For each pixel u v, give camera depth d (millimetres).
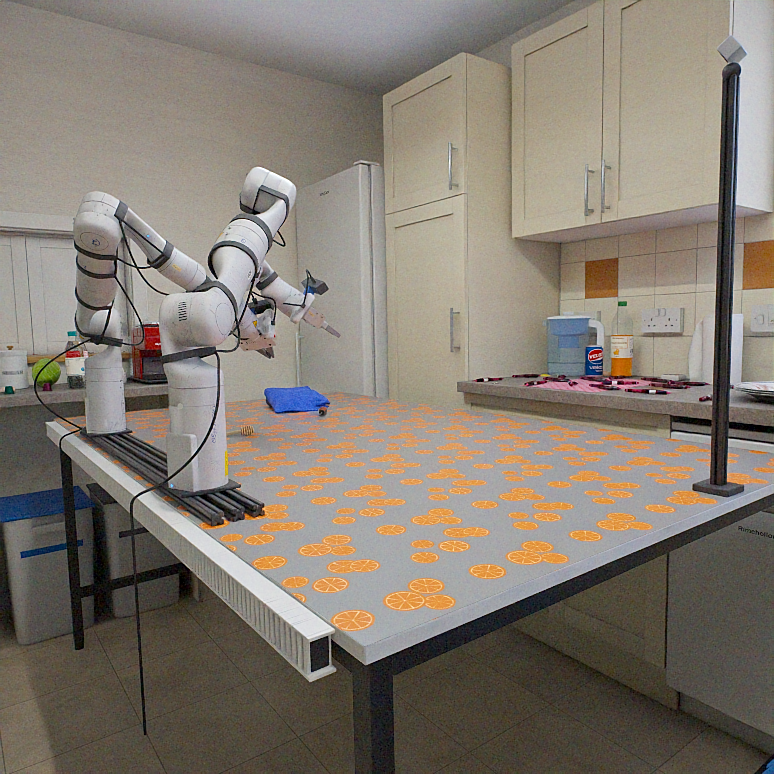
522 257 2431
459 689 1861
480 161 2262
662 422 1634
